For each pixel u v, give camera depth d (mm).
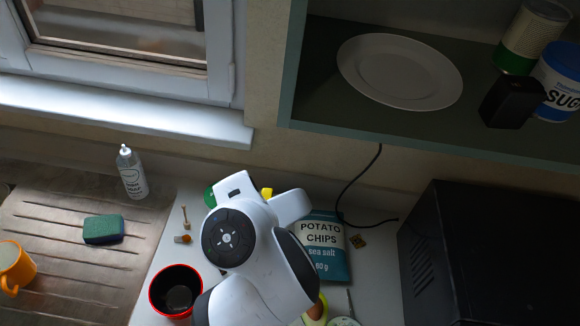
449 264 703
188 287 875
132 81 917
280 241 457
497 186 995
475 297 662
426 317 759
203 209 1041
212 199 942
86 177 1066
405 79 566
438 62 590
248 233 415
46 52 893
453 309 656
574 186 959
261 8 702
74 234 945
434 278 752
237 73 888
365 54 595
